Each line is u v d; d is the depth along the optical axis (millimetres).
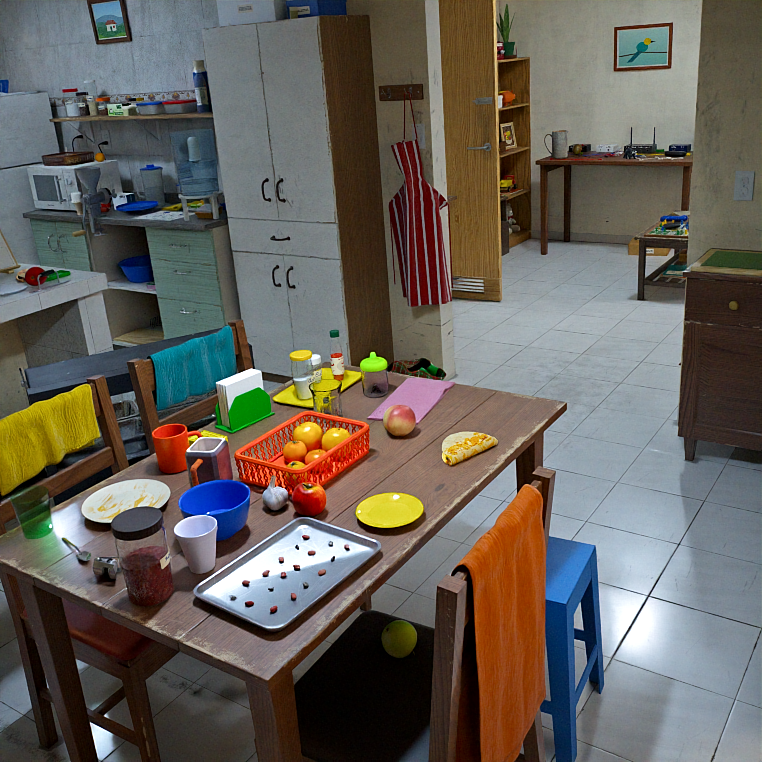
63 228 5027
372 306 4308
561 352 4726
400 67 3945
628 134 6707
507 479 3408
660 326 5014
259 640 1404
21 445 2031
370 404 2305
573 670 2004
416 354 4465
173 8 4582
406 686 1686
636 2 6345
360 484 1884
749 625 2479
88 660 1960
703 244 3454
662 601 2612
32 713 2355
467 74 5278
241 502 1761
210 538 1574
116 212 4897
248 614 1466
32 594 1766
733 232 3374
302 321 4290
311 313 4237
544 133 7086
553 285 6005
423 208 4045
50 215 4989
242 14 3939
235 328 2592
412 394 2335
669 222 5634
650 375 4318
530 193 7316
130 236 5198
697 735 2110
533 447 2207
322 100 3767
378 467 1954
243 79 3973
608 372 4398
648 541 2923
